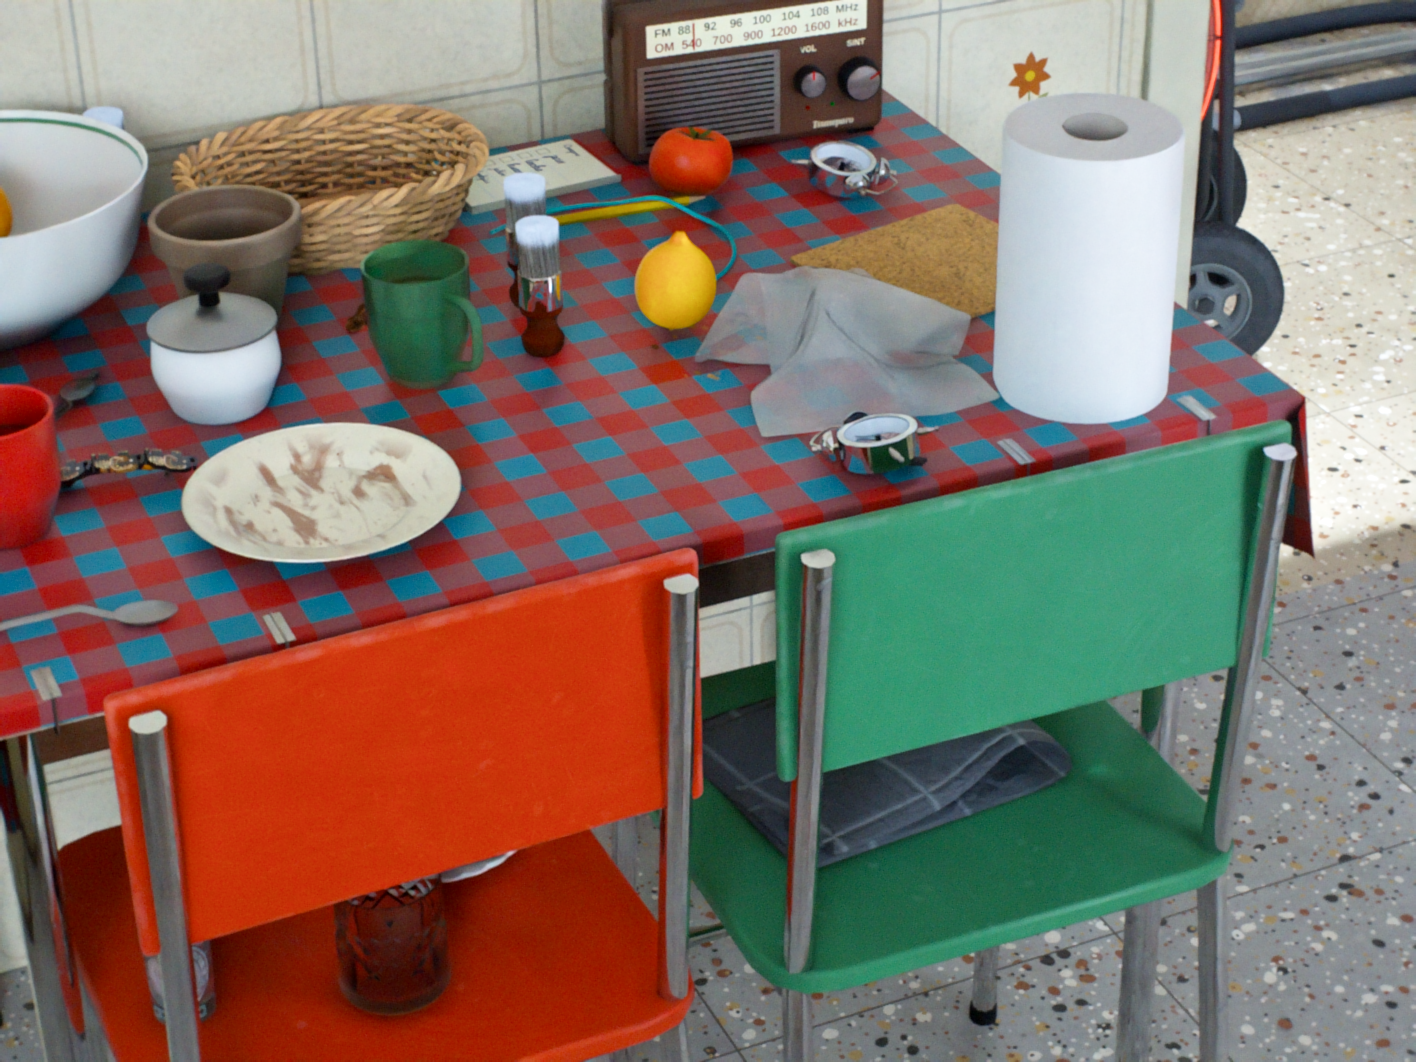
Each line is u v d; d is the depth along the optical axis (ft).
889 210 7.720
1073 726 7.295
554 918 6.640
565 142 8.107
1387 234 13.416
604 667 5.808
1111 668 6.348
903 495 6.375
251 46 7.735
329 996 6.407
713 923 7.886
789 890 6.328
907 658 6.098
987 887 6.716
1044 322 6.542
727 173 7.755
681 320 6.991
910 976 8.728
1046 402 6.640
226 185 7.124
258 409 6.724
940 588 6.042
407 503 6.321
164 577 6.101
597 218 7.690
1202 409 6.685
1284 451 6.180
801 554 5.852
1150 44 8.949
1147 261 6.465
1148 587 6.276
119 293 7.340
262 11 7.701
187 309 6.638
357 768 5.653
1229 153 11.968
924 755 7.002
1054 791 7.049
